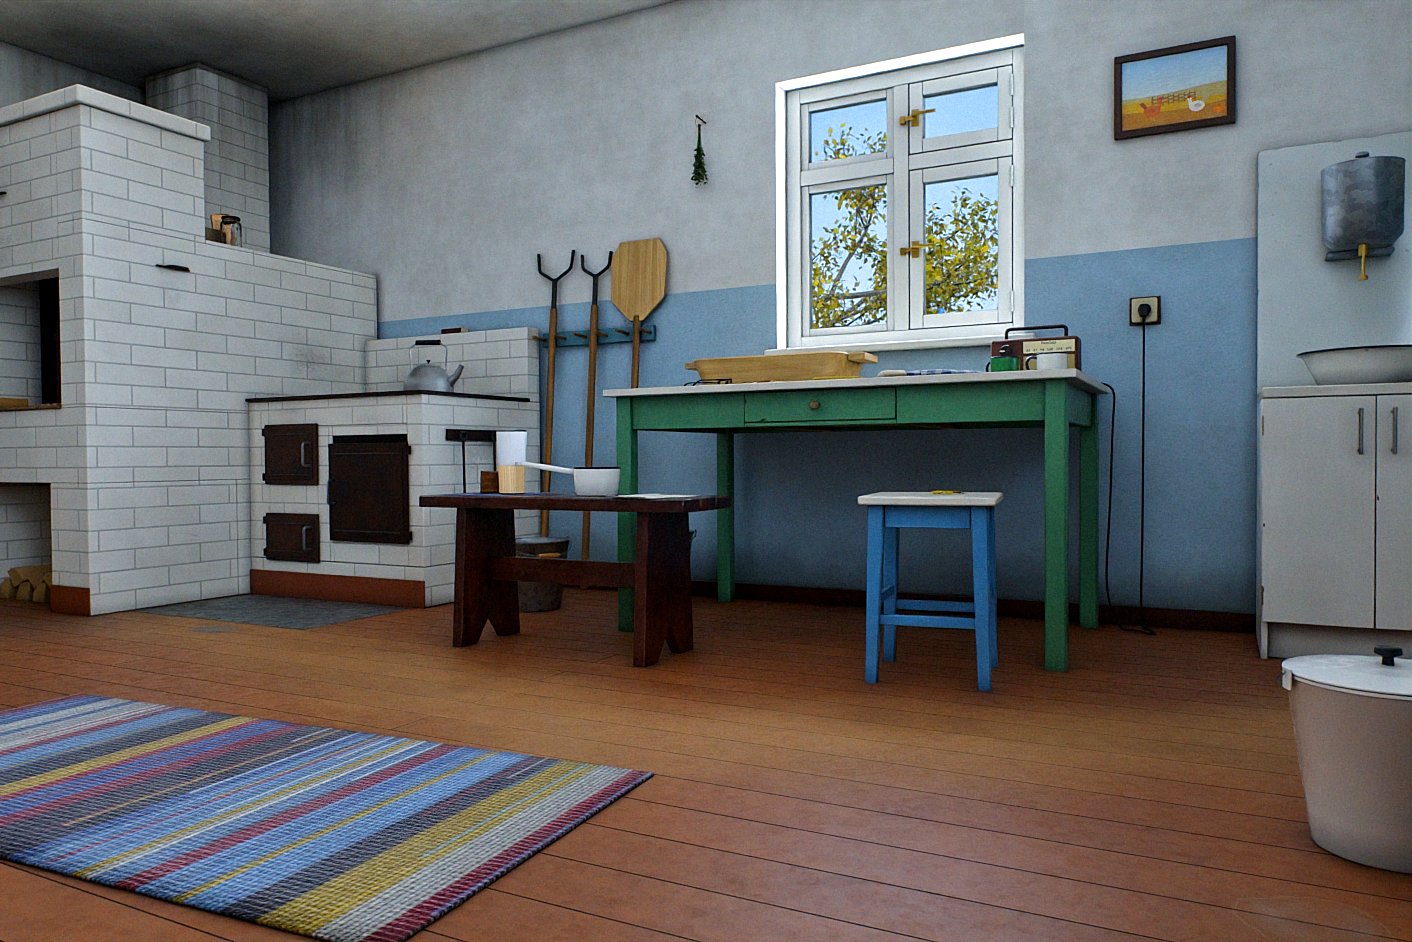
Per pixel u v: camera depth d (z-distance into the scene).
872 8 3.495
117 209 3.537
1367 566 2.474
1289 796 1.558
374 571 3.702
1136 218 3.108
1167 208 3.066
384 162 4.611
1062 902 1.195
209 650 2.819
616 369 4.031
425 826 1.440
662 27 3.897
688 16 3.841
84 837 1.407
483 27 4.090
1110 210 3.143
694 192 3.845
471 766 1.720
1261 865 1.298
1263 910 1.170
